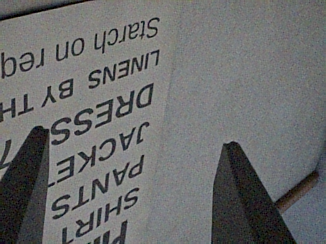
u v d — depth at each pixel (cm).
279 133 66.2
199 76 44.6
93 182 39.5
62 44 30.4
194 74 43.8
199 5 39.6
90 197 40.1
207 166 54.4
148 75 38.3
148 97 39.6
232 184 8.7
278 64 55.8
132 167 42.7
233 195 8.6
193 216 57.9
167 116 43.7
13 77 28.7
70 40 30.7
